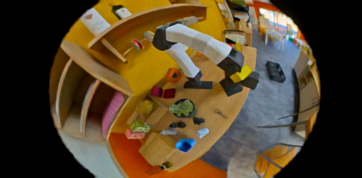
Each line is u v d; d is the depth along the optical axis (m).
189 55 0.698
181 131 0.378
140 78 0.497
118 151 0.265
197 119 0.291
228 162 0.532
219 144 0.817
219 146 0.795
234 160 0.516
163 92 0.568
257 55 1.342
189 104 0.330
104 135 0.177
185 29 0.146
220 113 0.347
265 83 0.962
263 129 0.615
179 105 0.350
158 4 0.191
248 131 0.738
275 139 0.358
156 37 0.176
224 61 0.163
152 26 0.331
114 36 0.179
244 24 0.713
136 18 0.142
